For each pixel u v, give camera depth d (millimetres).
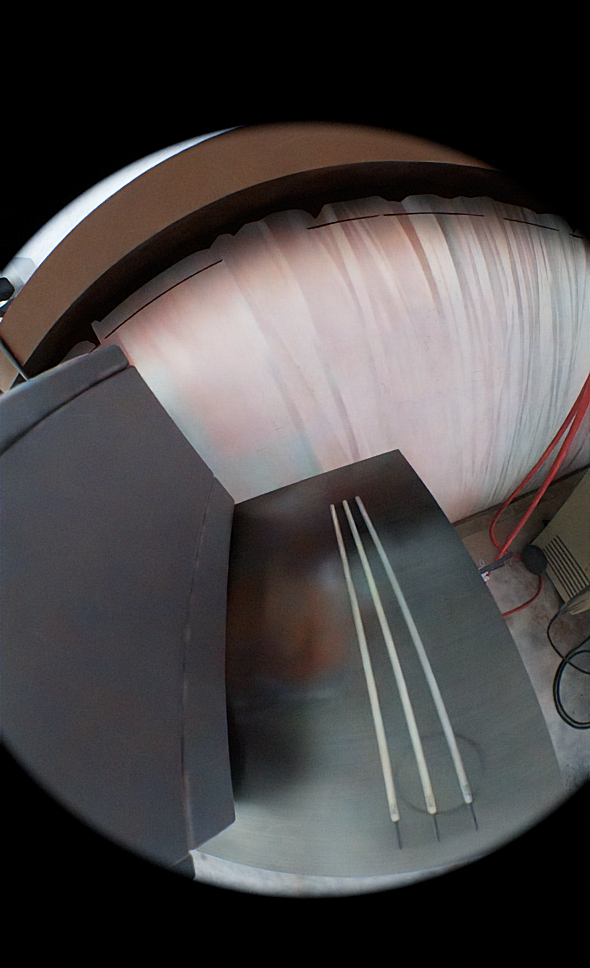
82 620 82
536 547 681
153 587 144
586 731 269
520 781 62
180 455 229
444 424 545
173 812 58
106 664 84
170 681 120
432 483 719
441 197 163
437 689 133
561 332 316
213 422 461
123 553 127
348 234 229
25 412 68
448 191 151
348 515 271
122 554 126
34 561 66
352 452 568
